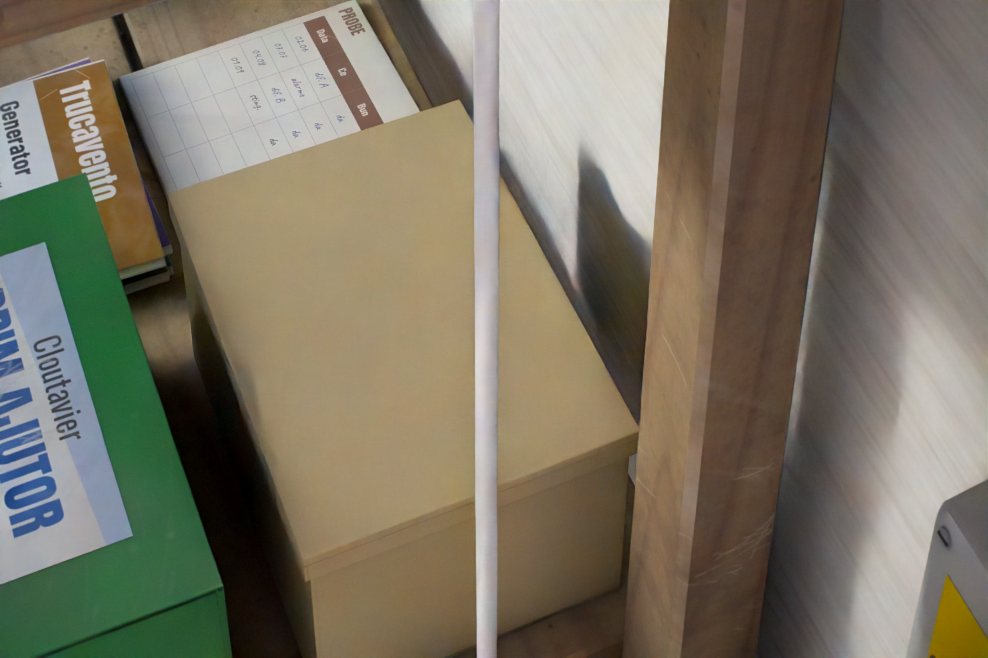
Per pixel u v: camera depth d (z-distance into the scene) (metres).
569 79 0.910
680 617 0.738
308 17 1.078
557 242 0.979
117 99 1.040
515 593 0.798
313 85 1.039
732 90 0.588
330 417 0.772
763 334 0.660
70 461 0.736
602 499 0.787
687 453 0.686
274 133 1.014
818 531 0.756
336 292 0.817
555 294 0.817
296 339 0.800
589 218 0.926
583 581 0.814
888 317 0.662
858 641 0.742
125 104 1.037
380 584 0.757
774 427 0.693
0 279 0.800
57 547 0.708
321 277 0.823
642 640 0.779
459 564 0.771
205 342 0.866
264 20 1.085
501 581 0.789
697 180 0.623
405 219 0.847
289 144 1.008
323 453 0.759
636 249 0.876
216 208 0.851
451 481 0.751
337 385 0.783
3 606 0.691
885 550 0.703
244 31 1.078
